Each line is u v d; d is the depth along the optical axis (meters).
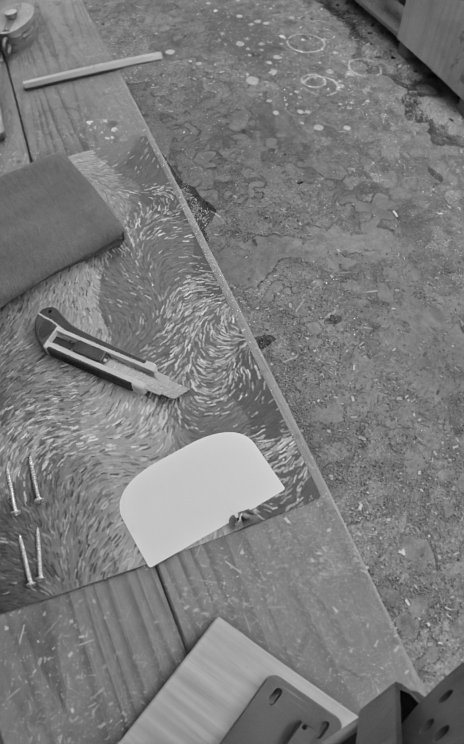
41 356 0.613
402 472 1.424
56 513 0.527
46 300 0.650
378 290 1.710
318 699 0.435
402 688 0.177
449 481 1.409
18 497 0.534
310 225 1.842
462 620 1.236
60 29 0.969
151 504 0.530
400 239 1.814
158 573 0.521
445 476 1.416
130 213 0.717
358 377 1.562
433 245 1.803
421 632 1.226
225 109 2.158
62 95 0.856
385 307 1.679
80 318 0.636
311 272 1.744
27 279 0.640
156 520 0.522
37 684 0.450
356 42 2.433
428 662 1.191
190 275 0.666
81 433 0.567
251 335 0.627
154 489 0.538
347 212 1.873
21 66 0.907
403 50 2.323
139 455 0.556
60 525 0.521
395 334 1.631
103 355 0.590
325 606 0.485
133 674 0.456
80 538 0.515
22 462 0.552
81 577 0.497
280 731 0.415
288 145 2.045
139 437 0.566
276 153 2.022
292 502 0.532
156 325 0.632
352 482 1.413
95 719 0.437
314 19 2.543
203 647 0.458
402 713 0.180
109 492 0.537
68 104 0.843
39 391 0.592
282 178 1.954
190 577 0.499
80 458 0.554
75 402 0.584
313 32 2.476
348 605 0.485
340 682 0.451
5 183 0.716
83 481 0.542
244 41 2.428
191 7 2.606
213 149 2.034
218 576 0.499
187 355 0.613
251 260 1.768
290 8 2.600
